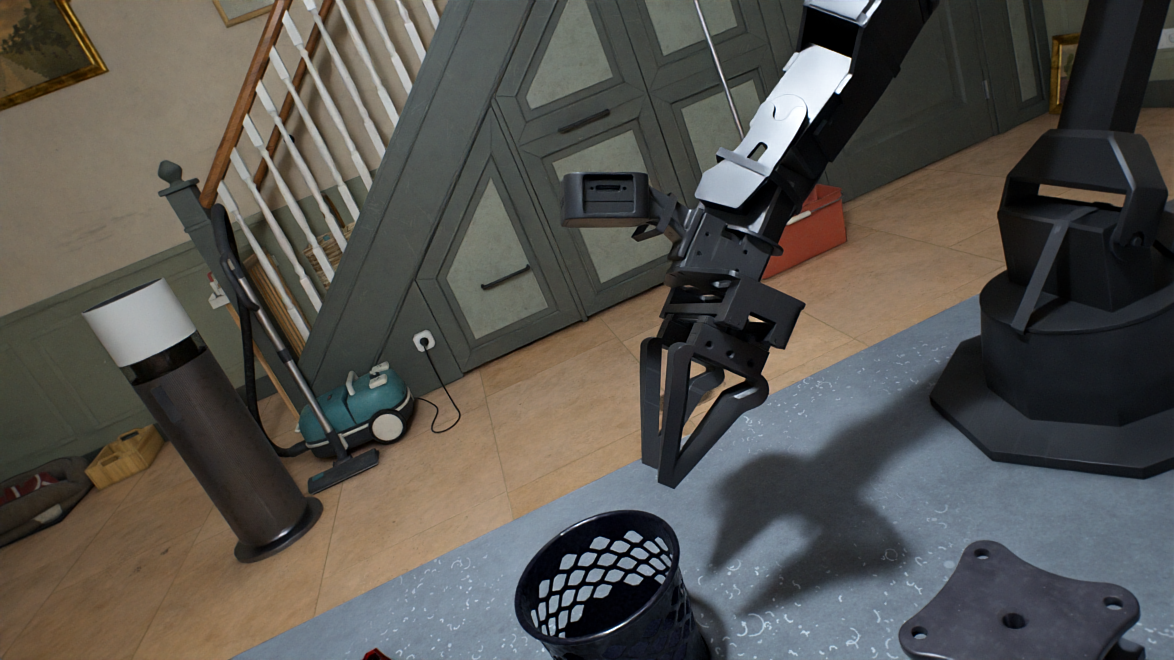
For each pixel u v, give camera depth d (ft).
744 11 10.266
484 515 6.998
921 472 1.653
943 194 10.327
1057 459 1.501
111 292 12.393
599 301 10.883
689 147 10.648
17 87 11.246
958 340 2.092
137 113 11.790
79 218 11.977
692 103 10.483
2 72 11.147
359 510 8.034
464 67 9.519
